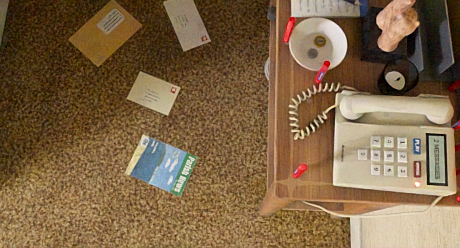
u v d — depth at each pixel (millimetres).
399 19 760
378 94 888
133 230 1587
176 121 1694
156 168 1643
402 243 1156
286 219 1607
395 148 822
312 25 906
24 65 1741
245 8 1824
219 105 1714
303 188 837
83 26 1788
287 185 838
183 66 1753
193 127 1689
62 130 1677
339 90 889
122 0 1823
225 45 1779
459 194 839
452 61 813
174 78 1739
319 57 898
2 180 1624
